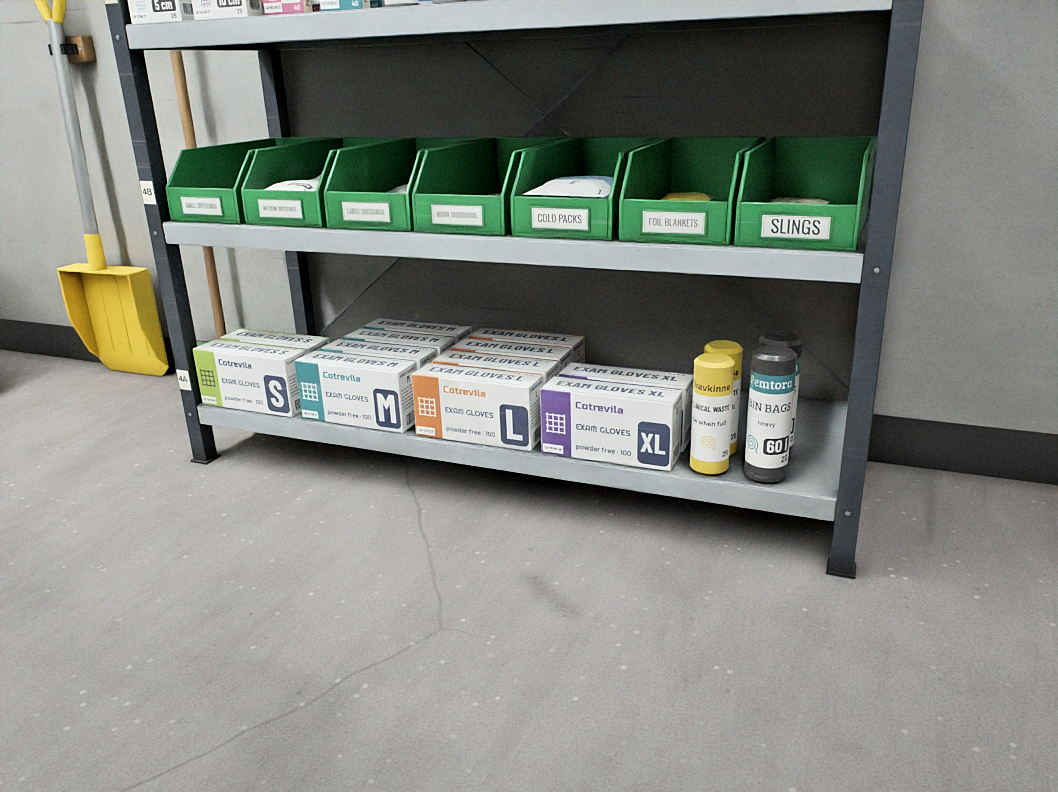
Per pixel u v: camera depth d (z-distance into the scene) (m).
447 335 1.716
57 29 1.979
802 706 1.045
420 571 1.354
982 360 1.529
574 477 1.430
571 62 1.622
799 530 1.435
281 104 1.852
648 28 1.512
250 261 2.086
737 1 1.085
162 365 2.267
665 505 1.531
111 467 1.757
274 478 1.684
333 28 1.311
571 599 1.270
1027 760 0.954
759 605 1.241
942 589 1.264
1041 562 1.322
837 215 1.142
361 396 1.557
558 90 1.650
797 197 1.460
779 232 1.177
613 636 1.185
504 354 1.591
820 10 1.054
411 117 1.788
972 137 1.415
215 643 1.199
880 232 1.114
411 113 1.785
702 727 1.017
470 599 1.278
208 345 1.697
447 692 1.089
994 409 1.550
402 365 1.543
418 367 1.581
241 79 1.914
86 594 1.324
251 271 2.095
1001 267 1.466
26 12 2.081
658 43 1.551
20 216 2.336
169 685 1.119
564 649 1.162
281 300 2.091
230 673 1.137
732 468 1.372
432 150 1.414
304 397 1.611
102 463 1.777
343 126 1.857
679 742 0.996
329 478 1.676
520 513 1.520
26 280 2.417
